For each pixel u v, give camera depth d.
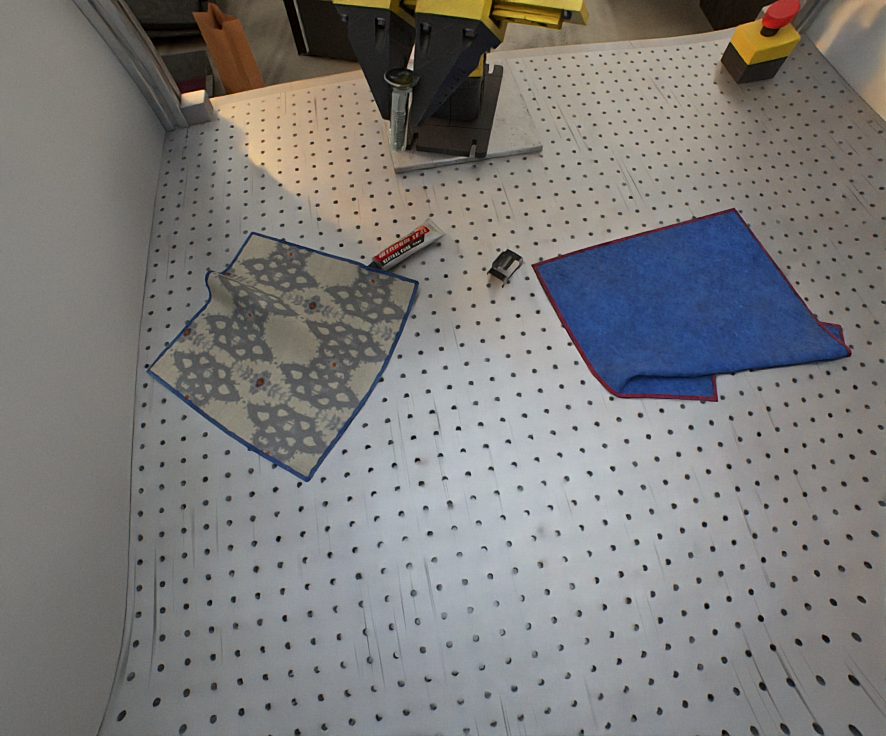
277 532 0.502
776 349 0.579
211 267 0.644
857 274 0.634
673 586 0.488
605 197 0.689
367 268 0.617
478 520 0.508
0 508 0.367
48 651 0.391
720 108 0.776
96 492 0.460
